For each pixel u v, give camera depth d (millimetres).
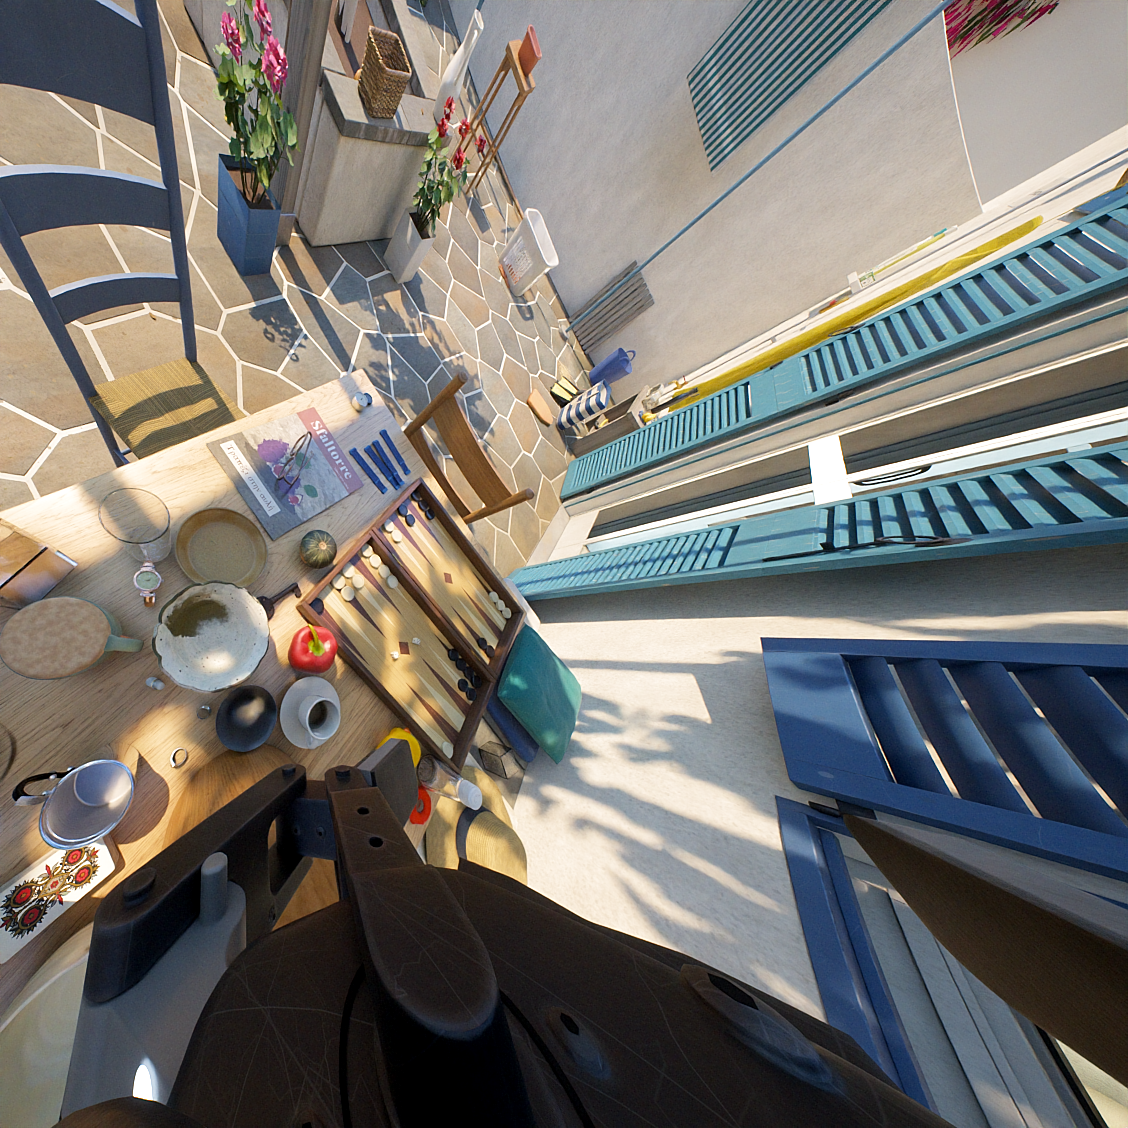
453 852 788
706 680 990
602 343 3675
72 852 294
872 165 2645
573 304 3650
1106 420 1238
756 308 3079
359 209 1844
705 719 917
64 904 286
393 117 1620
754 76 2554
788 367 1984
